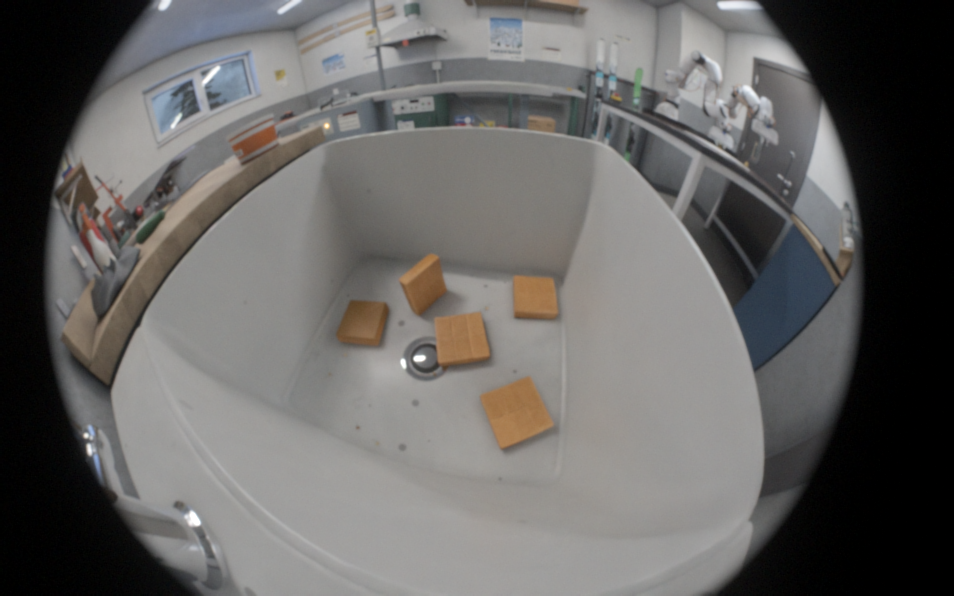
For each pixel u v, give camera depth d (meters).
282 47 1.608
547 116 2.343
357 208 0.517
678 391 0.112
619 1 0.837
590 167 0.337
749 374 0.051
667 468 0.086
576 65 1.735
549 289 0.468
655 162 1.897
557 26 1.422
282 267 0.353
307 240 0.408
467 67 2.090
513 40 1.708
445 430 0.320
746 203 0.952
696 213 1.773
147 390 0.055
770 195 0.298
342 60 2.095
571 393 0.321
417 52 2.004
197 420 0.066
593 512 0.107
